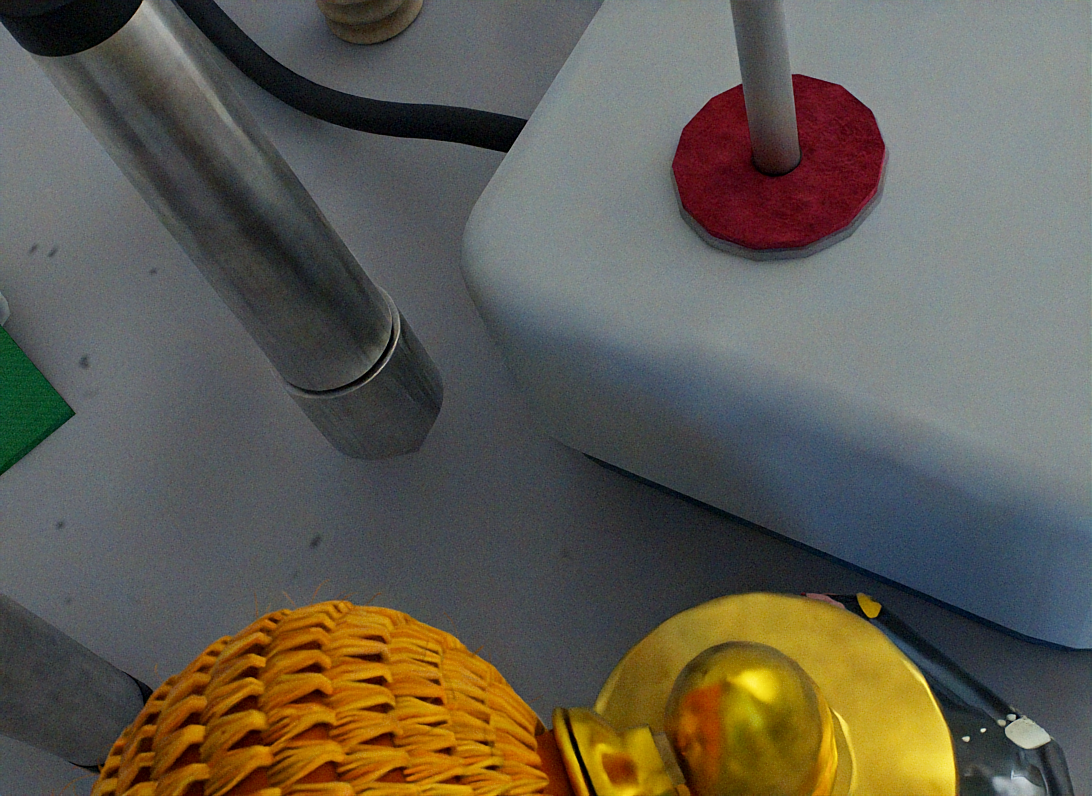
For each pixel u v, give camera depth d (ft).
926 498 0.514
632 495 0.714
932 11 0.575
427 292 0.800
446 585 0.714
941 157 0.542
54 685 0.621
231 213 0.529
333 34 0.911
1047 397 0.487
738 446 0.562
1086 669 0.628
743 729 0.300
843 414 0.505
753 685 0.299
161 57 0.471
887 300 0.518
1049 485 0.476
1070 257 0.510
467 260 0.574
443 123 0.768
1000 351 0.499
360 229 0.832
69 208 0.891
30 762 0.719
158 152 0.495
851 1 0.587
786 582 0.676
